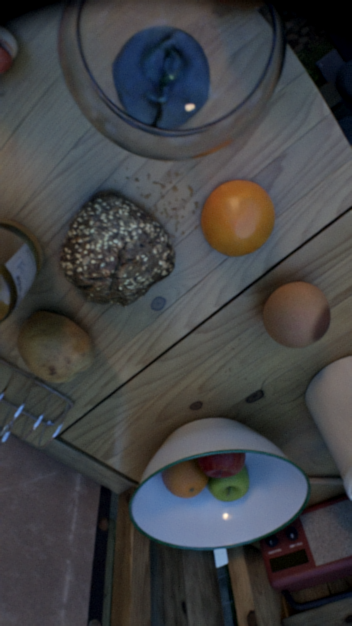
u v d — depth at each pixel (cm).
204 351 44.5
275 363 46.3
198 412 51.3
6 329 40.9
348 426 39.4
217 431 44.8
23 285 30.0
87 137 29.2
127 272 33.3
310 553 62.8
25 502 53.2
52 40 24.0
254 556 78.5
